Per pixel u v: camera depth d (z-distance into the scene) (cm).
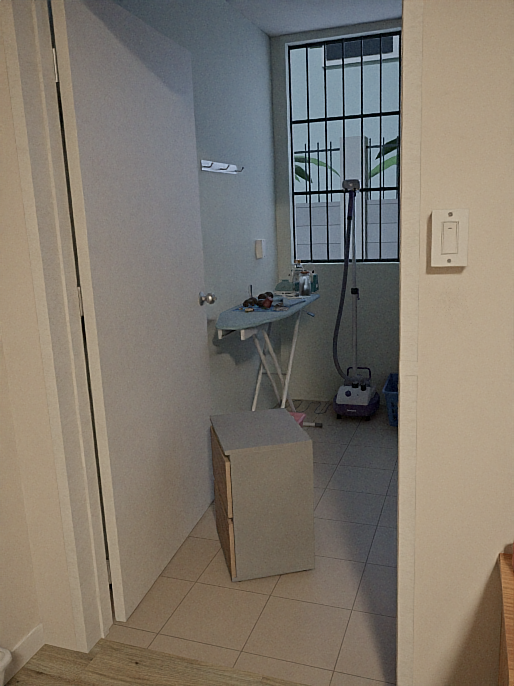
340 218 656.6
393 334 416.2
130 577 211.4
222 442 223.9
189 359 261.3
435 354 138.3
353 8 350.3
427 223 132.8
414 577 151.9
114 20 194.1
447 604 150.6
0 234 171.2
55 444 181.1
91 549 195.6
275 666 186.5
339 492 299.1
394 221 638.6
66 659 193.3
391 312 413.4
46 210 169.7
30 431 183.2
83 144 177.8
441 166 129.3
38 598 197.5
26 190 165.2
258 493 222.1
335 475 318.4
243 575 227.6
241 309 325.0
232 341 353.9
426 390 140.8
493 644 148.8
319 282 425.5
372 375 427.3
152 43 221.1
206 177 312.2
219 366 336.6
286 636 199.4
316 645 194.7
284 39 398.0
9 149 164.1
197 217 267.6
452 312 135.1
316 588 224.0
